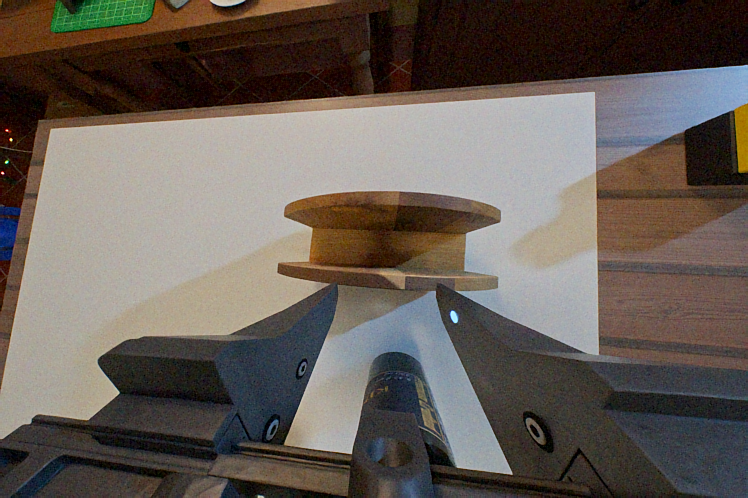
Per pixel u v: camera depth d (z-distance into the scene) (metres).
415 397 0.164
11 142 1.691
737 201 0.209
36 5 0.633
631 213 0.222
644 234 0.219
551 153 0.237
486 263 0.237
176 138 0.319
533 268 0.230
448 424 0.229
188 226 0.302
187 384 0.052
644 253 0.217
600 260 0.223
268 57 1.247
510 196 0.240
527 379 0.056
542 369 0.051
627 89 0.233
